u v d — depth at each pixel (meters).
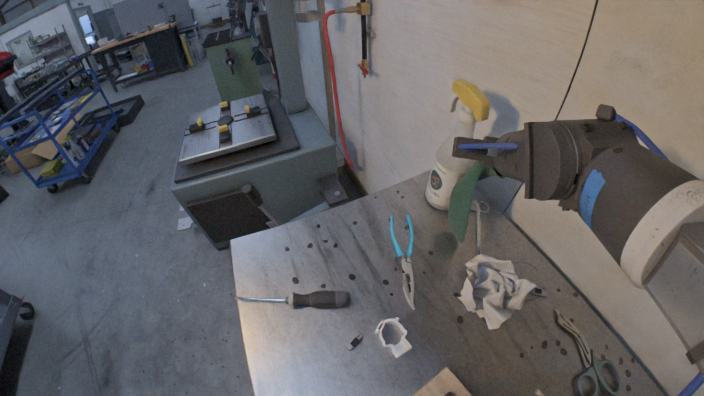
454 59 0.543
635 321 0.170
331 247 0.463
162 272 1.185
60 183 1.881
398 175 1.001
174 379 0.708
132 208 1.612
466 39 0.488
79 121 2.800
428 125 0.720
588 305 0.248
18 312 0.670
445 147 0.441
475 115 0.366
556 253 0.350
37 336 0.689
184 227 1.257
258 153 1.102
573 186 0.108
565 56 0.287
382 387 0.245
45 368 0.563
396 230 0.477
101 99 3.851
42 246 1.231
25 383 0.447
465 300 0.310
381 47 0.860
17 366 0.498
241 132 1.126
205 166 1.055
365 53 0.920
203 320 0.969
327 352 0.299
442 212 0.496
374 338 0.310
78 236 1.355
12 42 4.198
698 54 0.103
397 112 0.882
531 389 0.184
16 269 1.012
